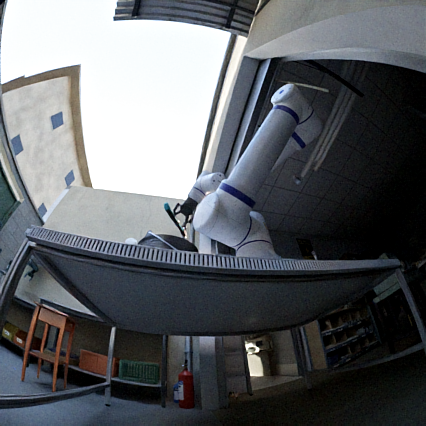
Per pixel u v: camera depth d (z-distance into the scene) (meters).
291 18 0.358
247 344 4.655
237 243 0.679
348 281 0.784
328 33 0.276
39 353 0.672
